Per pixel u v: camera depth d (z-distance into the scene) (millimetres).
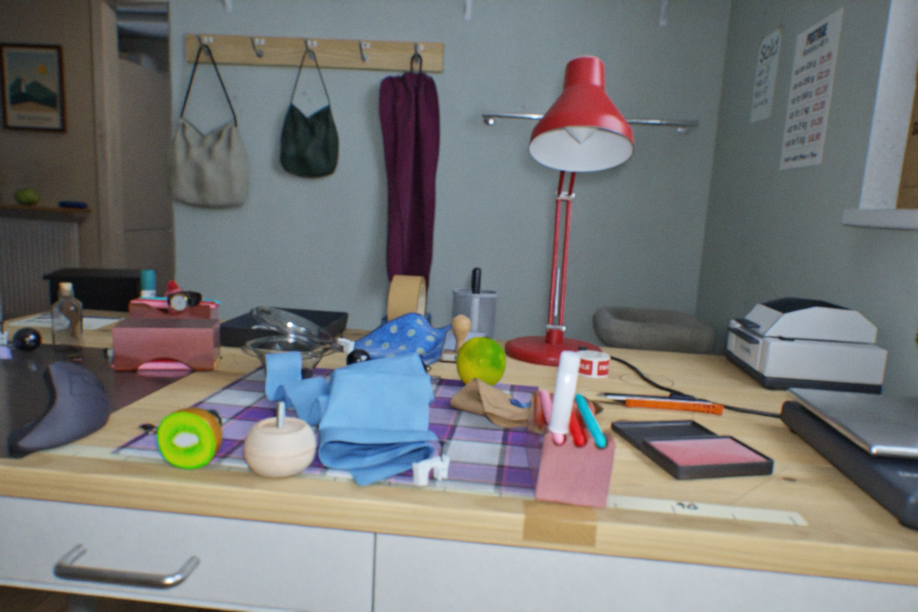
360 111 2106
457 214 2131
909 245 970
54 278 2817
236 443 637
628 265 2108
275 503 544
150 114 4112
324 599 577
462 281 2166
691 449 659
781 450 712
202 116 2155
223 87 2097
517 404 777
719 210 1927
